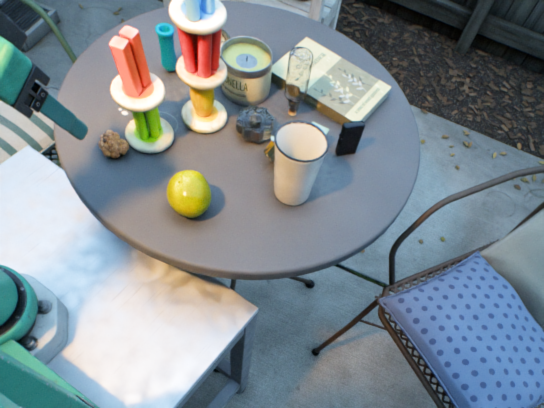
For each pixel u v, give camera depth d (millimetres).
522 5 1777
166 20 747
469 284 831
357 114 691
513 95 1877
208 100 626
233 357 917
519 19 1823
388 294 905
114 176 611
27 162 753
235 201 620
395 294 851
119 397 620
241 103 687
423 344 801
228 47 664
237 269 578
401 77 1829
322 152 565
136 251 712
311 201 636
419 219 751
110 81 678
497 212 1606
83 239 709
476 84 1879
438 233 1535
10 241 692
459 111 1800
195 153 644
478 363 763
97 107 655
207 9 517
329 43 776
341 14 1951
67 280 678
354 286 1410
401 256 1478
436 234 1532
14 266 676
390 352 1336
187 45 547
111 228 585
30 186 735
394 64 1858
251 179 638
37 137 877
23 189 731
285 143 581
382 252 1475
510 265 892
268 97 707
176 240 584
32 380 344
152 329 665
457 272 858
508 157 1724
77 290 674
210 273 584
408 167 685
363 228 629
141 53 530
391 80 759
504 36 1865
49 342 595
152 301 682
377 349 1334
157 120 622
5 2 1651
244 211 615
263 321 1324
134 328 662
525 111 1843
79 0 1768
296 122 557
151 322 669
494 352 768
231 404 1215
